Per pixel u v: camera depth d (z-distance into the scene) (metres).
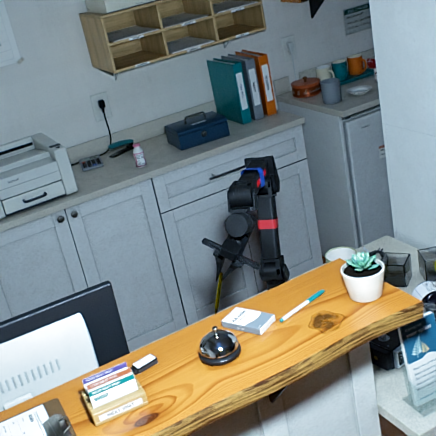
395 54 2.225
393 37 2.206
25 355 1.568
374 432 1.778
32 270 3.039
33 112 3.329
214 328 1.448
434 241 2.377
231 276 3.529
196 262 3.412
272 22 3.791
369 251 2.461
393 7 2.160
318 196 3.885
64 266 3.102
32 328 1.574
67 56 3.334
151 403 1.372
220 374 1.415
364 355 1.690
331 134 3.565
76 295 1.600
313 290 1.637
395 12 2.160
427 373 1.713
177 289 3.395
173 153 3.324
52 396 1.454
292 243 3.652
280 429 1.626
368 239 3.745
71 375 1.630
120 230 3.182
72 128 3.436
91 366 1.646
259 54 3.553
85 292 1.606
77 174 3.310
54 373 1.608
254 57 3.509
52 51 3.296
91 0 3.194
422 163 2.293
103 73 3.436
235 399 1.355
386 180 3.695
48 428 1.348
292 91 3.801
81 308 1.613
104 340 1.671
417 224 2.425
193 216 3.338
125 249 3.218
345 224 3.743
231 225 1.884
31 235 2.996
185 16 3.397
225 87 3.555
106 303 1.638
